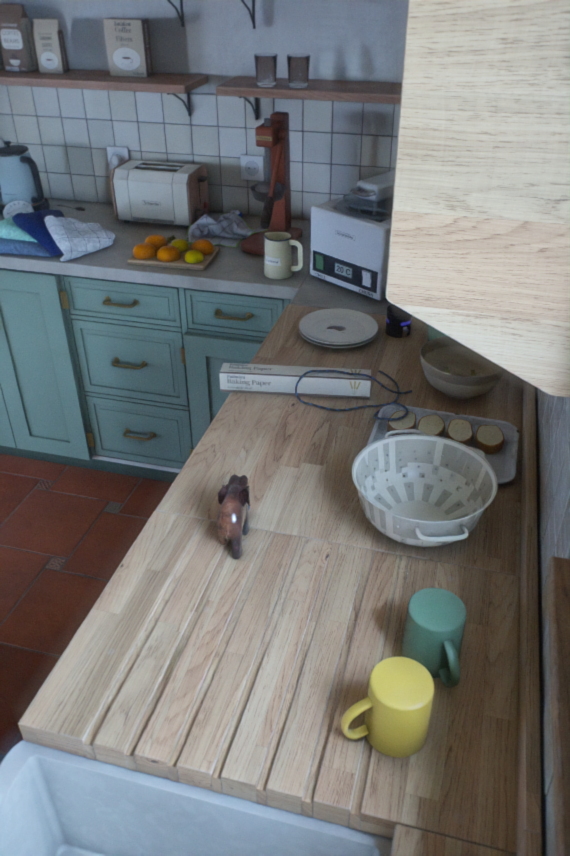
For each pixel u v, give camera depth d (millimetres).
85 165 2748
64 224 2358
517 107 723
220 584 1160
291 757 918
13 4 2424
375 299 2073
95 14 2467
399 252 833
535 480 1295
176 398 2539
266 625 1093
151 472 2839
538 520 1306
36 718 964
